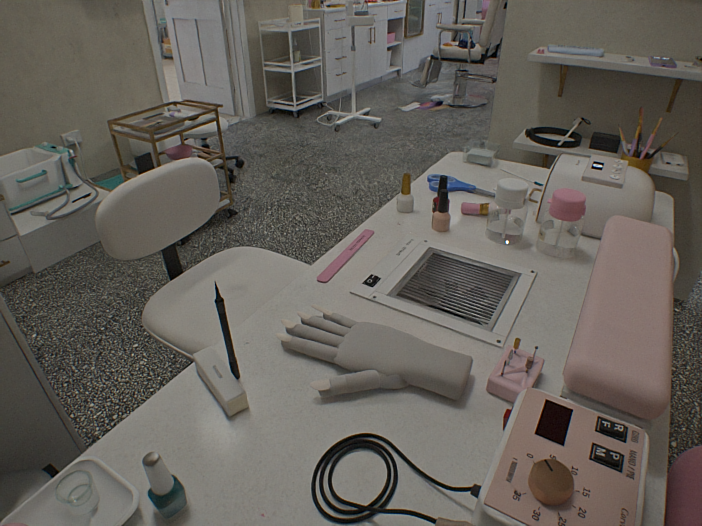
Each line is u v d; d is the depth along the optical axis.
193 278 1.173
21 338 0.979
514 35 1.727
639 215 0.762
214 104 2.262
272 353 0.576
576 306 0.646
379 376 0.513
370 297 0.664
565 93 1.730
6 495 0.885
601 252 0.608
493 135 1.960
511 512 0.342
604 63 1.448
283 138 3.647
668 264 0.575
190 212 1.175
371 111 4.288
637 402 0.408
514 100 1.844
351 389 0.508
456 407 0.502
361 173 3.018
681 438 1.303
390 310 0.645
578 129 1.767
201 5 3.819
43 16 2.488
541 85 1.762
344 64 4.520
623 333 0.465
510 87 1.828
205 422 0.488
